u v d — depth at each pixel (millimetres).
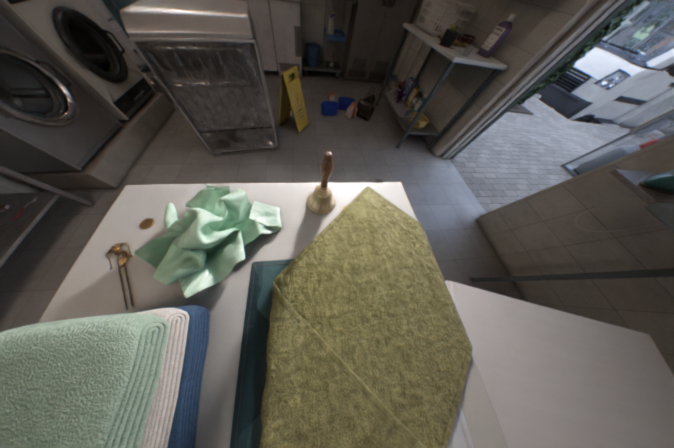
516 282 1183
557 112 3240
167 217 240
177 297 253
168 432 151
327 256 308
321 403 203
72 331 121
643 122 3378
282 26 2070
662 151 638
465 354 250
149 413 137
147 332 138
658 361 395
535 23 1004
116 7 1371
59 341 116
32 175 1025
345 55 2673
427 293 292
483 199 1623
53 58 947
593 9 811
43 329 120
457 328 267
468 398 226
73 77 1053
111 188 1250
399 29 2216
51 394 101
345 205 380
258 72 1059
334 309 264
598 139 2795
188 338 198
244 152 1610
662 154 638
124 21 723
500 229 1280
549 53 997
